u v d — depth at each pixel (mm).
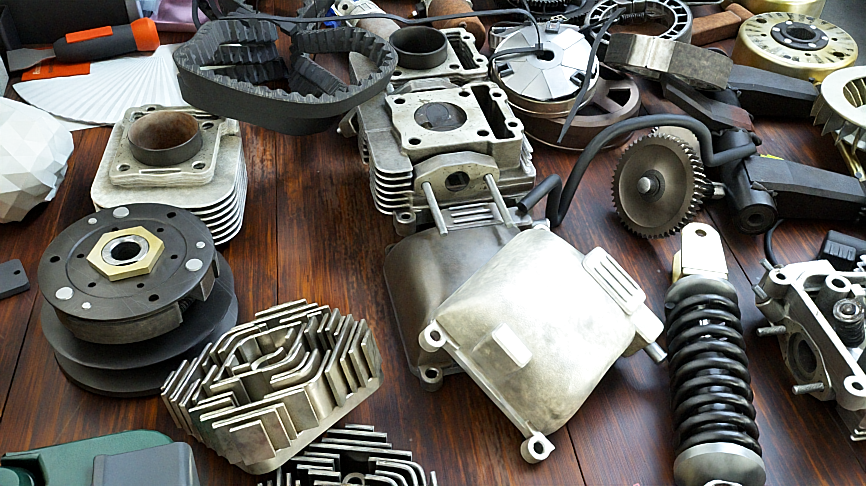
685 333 504
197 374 480
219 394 445
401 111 601
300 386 431
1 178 578
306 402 429
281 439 424
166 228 524
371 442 451
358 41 657
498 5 880
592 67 663
